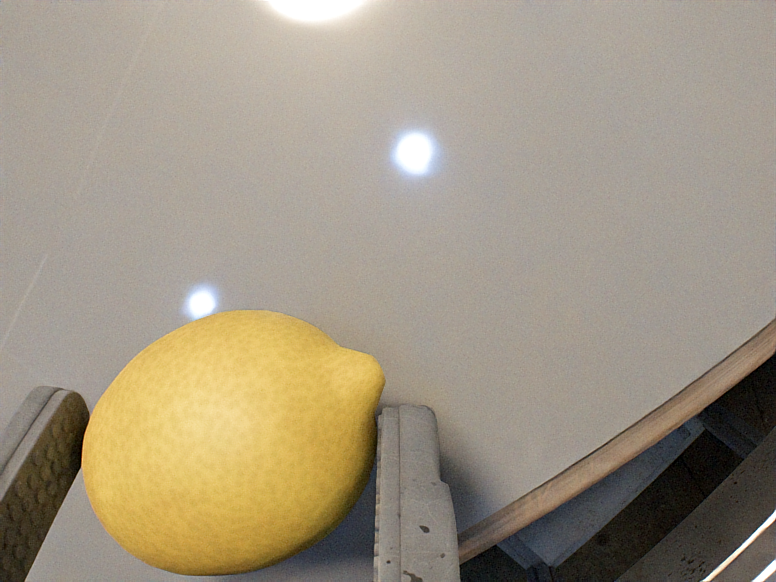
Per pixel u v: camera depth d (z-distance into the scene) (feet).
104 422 0.345
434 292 0.565
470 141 0.547
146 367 0.348
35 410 0.354
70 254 0.596
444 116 0.547
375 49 0.546
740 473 0.592
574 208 0.545
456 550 0.280
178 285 0.587
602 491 2.807
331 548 0.604
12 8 0.573
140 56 0.566
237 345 0.341
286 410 0.324
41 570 0.649
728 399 3.505
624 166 0.536
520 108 0.540
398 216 0.561
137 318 0.596
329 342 0.379
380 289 0.570
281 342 0.350
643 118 0.530
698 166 0.529
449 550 0.279
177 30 0.560
